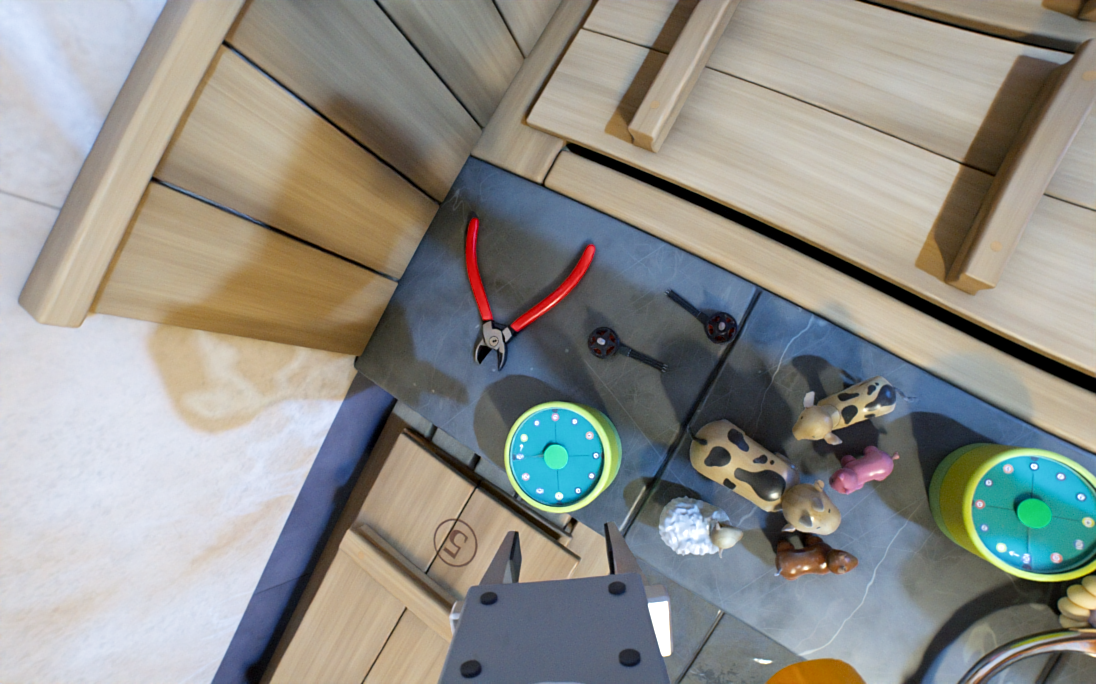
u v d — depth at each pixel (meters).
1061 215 0.369
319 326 0.470
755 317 0.444
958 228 0.390
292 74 0.322
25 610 0.343
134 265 0.291
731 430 0.378
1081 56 0.351
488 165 0.538
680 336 0.460
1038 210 0.374
